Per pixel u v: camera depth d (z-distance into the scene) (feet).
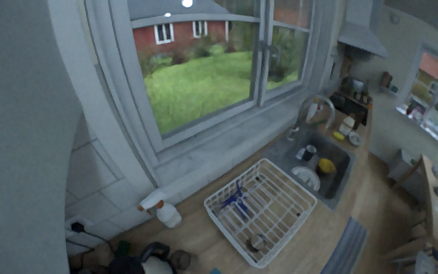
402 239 2.057
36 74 0.253
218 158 1.976
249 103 2.612
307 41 2.846
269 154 2.627
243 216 1.711
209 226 1.725
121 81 1.069
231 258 1.394
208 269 1.301
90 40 0.575
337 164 2.743
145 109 1.509
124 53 1.073
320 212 1.680
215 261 1.374
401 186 3.766
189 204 1.977
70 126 0.468
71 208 0.945
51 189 0.225
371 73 4.601
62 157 0.336
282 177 2.234
